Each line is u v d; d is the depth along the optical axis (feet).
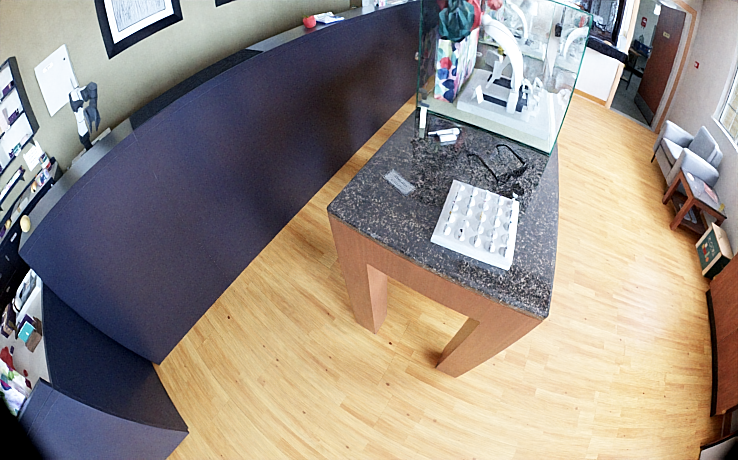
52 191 1.289
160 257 2.825
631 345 2.688
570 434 1.947
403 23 7.638
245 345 3.500
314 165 5.944
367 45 6.341
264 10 8.188
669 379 1.605
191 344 3.257
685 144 5.251
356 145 7.410
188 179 3.141
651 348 2.394
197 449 1.783
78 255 1.478
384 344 3.727
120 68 4.248
